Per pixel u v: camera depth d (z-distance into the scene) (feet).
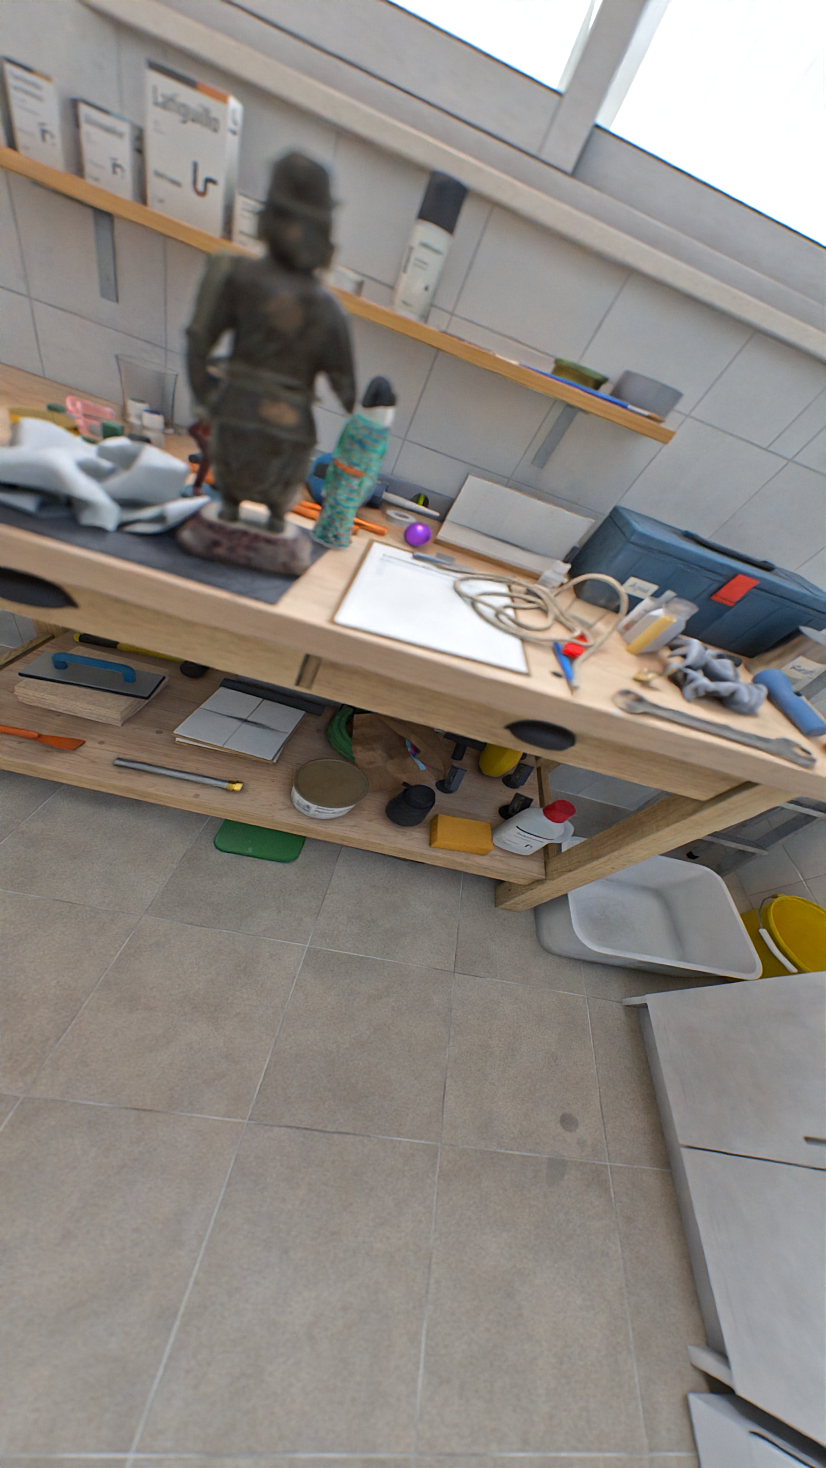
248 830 3.698
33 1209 2.060
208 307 1.119
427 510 2.691
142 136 1.791
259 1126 2.490
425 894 3.858
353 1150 2.535
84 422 2.137
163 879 3.293
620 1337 2.324
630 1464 2.047
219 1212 2.222
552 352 2.295
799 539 2.880
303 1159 2.448
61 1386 1.774
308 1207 2.324
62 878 3.095
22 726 3.032
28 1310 1.872
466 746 4.003
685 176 1.893
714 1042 2.848
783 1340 2.033
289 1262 2.174
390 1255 2.289
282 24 1.667
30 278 2.284
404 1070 2.885
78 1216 2.084
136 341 2.440
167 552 1.559
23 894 2.958
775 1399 1.978
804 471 2.585
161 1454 1.738
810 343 2.096
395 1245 2.320
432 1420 1.974
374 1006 3.103
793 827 4.424
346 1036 2.925
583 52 1.648
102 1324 1.901
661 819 2.656
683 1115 2.823
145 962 2.886
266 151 1.889
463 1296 2.263
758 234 1.993
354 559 2.032
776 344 2.185
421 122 1.799
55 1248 2.002
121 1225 2.103
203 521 1.513
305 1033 2.869
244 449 1.343
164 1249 2.090
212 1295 2.038
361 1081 2.776
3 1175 2.105
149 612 1.775
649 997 3.399
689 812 2.493
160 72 1.631
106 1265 2.010
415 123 1.802
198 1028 2.723
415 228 1.866
